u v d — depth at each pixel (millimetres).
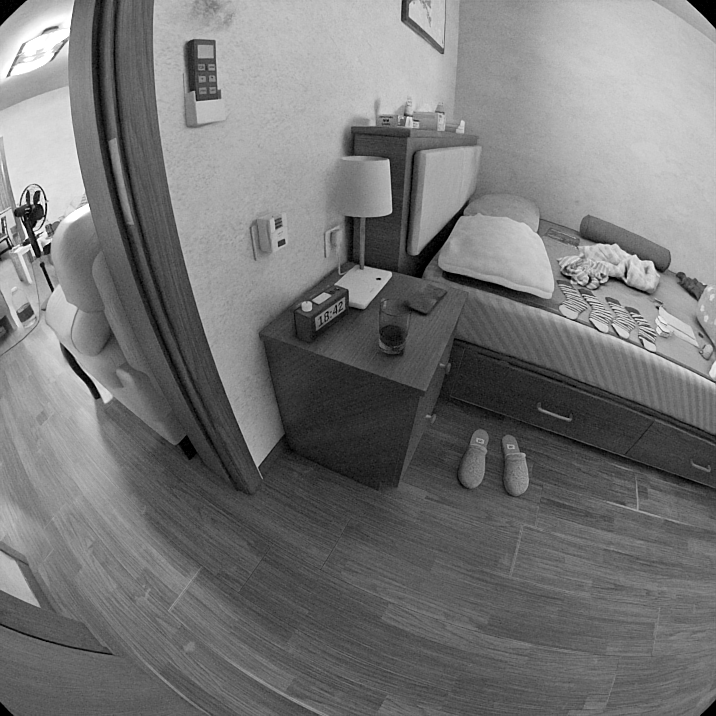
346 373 729
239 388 794
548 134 1540
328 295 744
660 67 748
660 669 366
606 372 898
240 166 541
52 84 1811
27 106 1789
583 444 1128
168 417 901
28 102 1760
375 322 808
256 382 857
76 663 293
